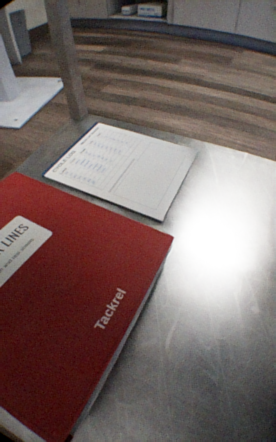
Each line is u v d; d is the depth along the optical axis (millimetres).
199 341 284
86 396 177
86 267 267
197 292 322
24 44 1488
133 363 269
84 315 227
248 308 307
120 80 1182
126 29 1899
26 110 989
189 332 290
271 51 1558
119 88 1122
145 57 1406
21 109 998
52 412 165
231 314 303
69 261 271
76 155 489
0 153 825
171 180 443
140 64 1327
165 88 1120
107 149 500
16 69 1367
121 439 220
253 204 416
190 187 441
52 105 1032
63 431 156
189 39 1692
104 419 232
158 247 294
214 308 308
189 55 1440
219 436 219
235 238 374
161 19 1698
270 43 1515
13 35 1252
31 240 288
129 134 533
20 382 178
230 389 250
